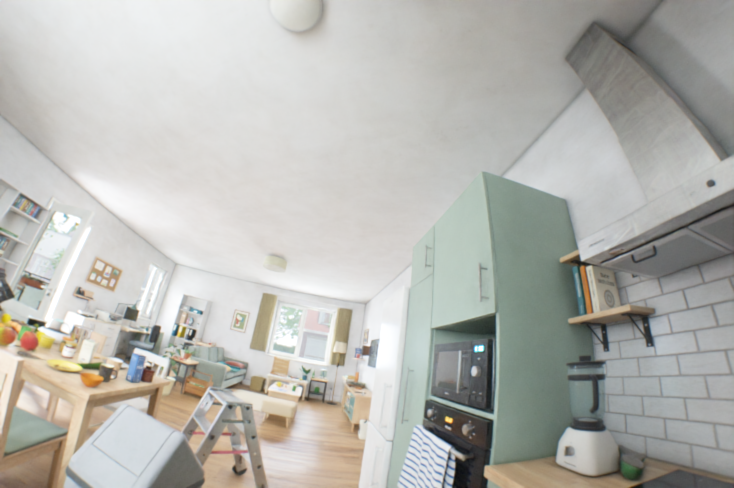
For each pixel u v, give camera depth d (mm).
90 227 3557
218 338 6169
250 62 1378
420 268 1848
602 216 993
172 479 594
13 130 1928
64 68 1323
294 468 2023
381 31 1143
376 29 1137
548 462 630
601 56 794
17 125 1906
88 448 547
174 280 6570
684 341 537
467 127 1613
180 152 2248
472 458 741
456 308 1210
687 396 478
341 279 5290
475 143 1722
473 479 690
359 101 1581
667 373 562
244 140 2036
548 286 993
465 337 1428
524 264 1019
